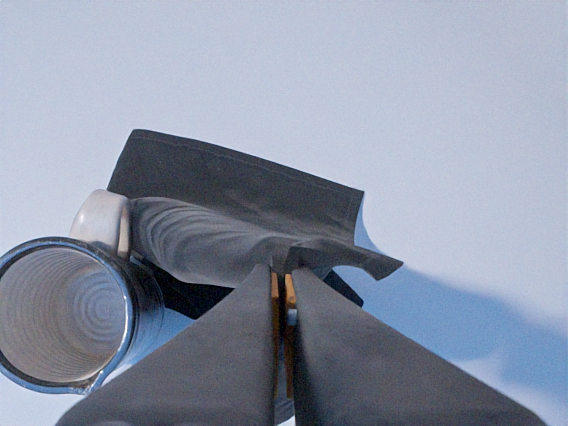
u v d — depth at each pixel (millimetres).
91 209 227
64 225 325
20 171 323
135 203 261
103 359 311
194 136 315
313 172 313
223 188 314
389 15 298
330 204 311
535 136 301
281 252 106
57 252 235
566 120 298
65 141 319
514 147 303
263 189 313
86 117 317
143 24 308
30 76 316
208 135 314
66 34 311
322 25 302
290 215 305
